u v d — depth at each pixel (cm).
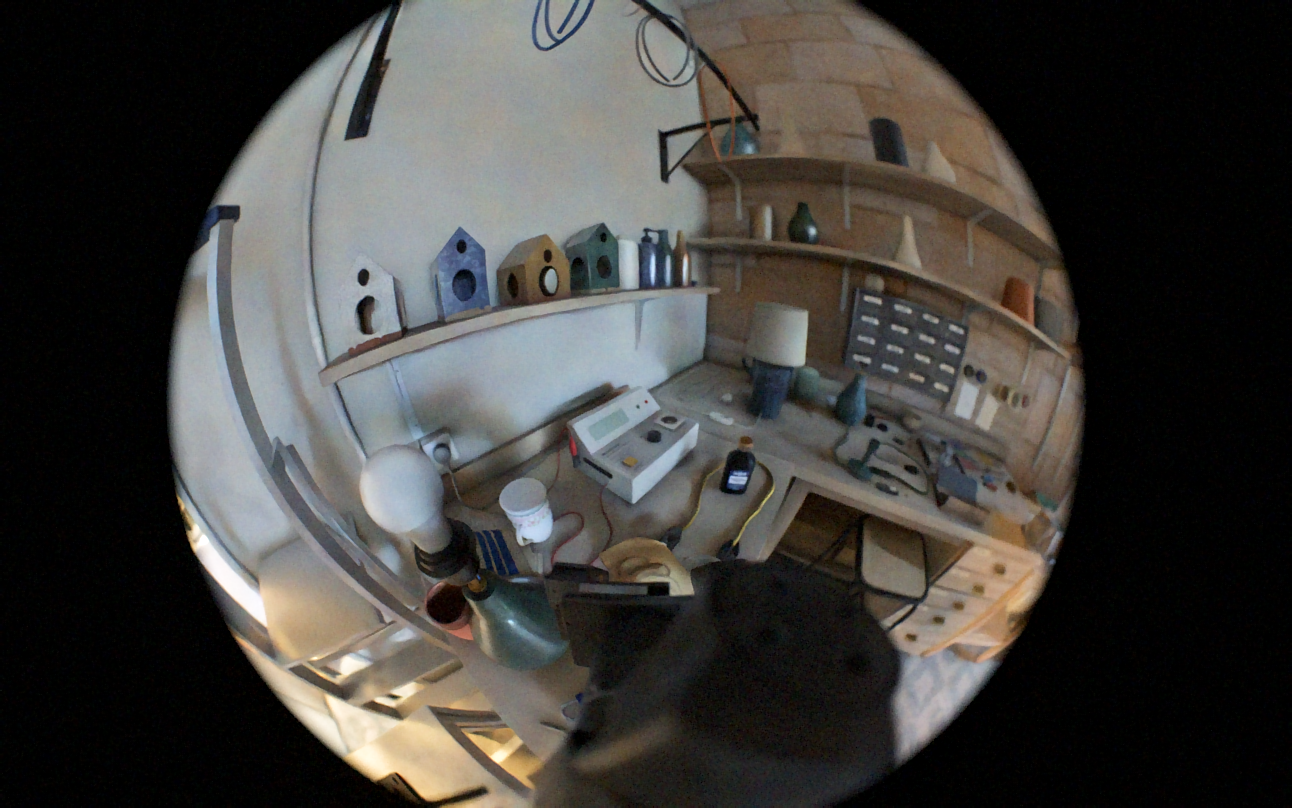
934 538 37.4
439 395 45.1
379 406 35.1
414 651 25.5
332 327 24.2
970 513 21.0
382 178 20.5
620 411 64.6
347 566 17.4
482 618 16.9
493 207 40.3
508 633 17.3
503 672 19.9
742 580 5.0
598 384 81.1
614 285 55.6
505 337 53.6
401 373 37.6
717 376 114.2
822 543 88.7
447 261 28.9
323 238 16.8
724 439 71.2
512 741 27.1
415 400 41.1
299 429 21.0
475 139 29.4
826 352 91.8
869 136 33.9
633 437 60.2
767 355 67.7
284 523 15.7
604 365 80.7
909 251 42.0
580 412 75.8
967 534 19.5
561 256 43.2
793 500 64.3
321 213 14.2
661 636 8.9
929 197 27.5
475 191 35.8
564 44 23.4
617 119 49.8
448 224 35.1
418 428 42.3
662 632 9.2
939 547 32.3
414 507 10.5
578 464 58.7
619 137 53.6
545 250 43.1
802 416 79.7
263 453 8.5
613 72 38.5
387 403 36.4
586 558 40.3
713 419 81.0
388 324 24.7
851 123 35.4
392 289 23.5
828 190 61.7
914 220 40.5
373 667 15.8
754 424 77.3
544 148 41.2
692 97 65.8
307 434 22.6
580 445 56.9
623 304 79.1
